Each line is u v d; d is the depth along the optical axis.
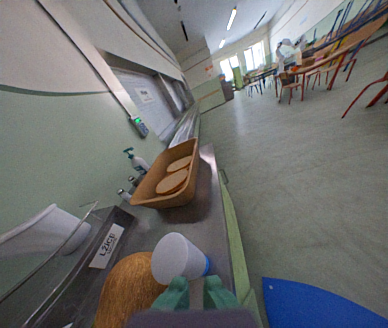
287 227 0.732
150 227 0.309
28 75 0.326
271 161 1.286
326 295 0.439
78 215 0.342
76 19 0.549
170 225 0.284
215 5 2.466
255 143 1.711
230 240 0.370
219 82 4.843
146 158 0.812
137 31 1.314
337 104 1.449
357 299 0.422
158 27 2.247
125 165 0.618
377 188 0.623
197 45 3.921
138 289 0.118
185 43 3.630
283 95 2.804
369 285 0.433
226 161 1.707
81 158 0.407
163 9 1.902
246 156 1.577
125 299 0.109
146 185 0.398
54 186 0.305
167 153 0.562
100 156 0.490
